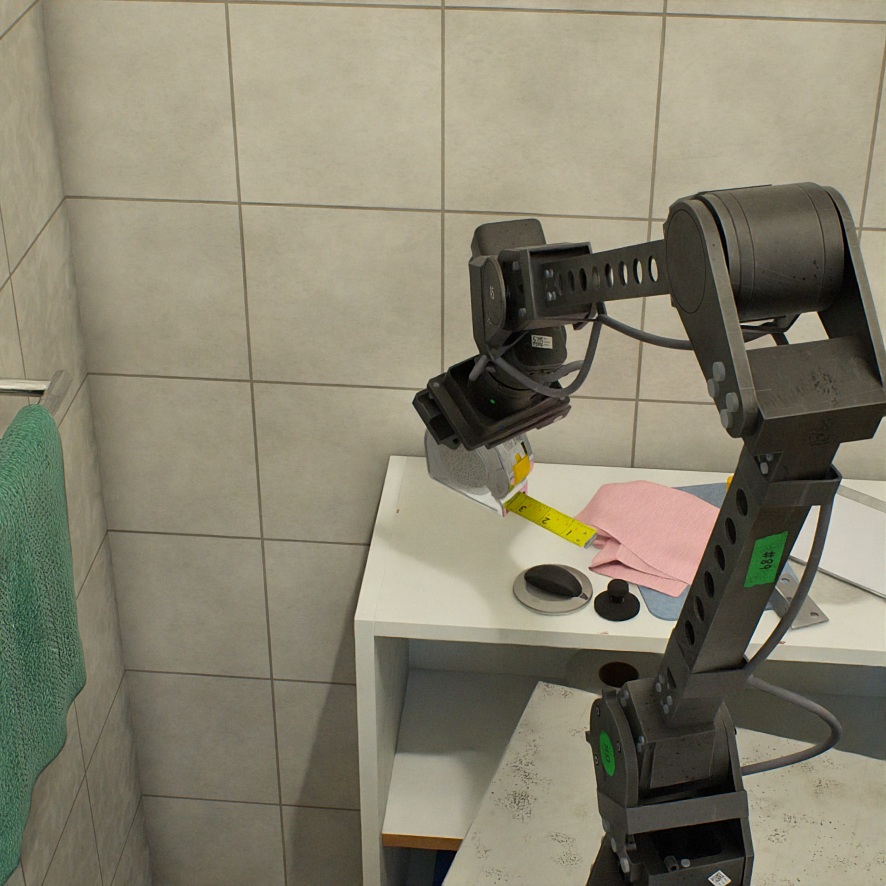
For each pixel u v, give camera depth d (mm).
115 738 1932
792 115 1528
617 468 1742
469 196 1601
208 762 2028
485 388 1360
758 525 891
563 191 1589
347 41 1531
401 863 1937
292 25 1528
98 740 1860
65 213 1645
